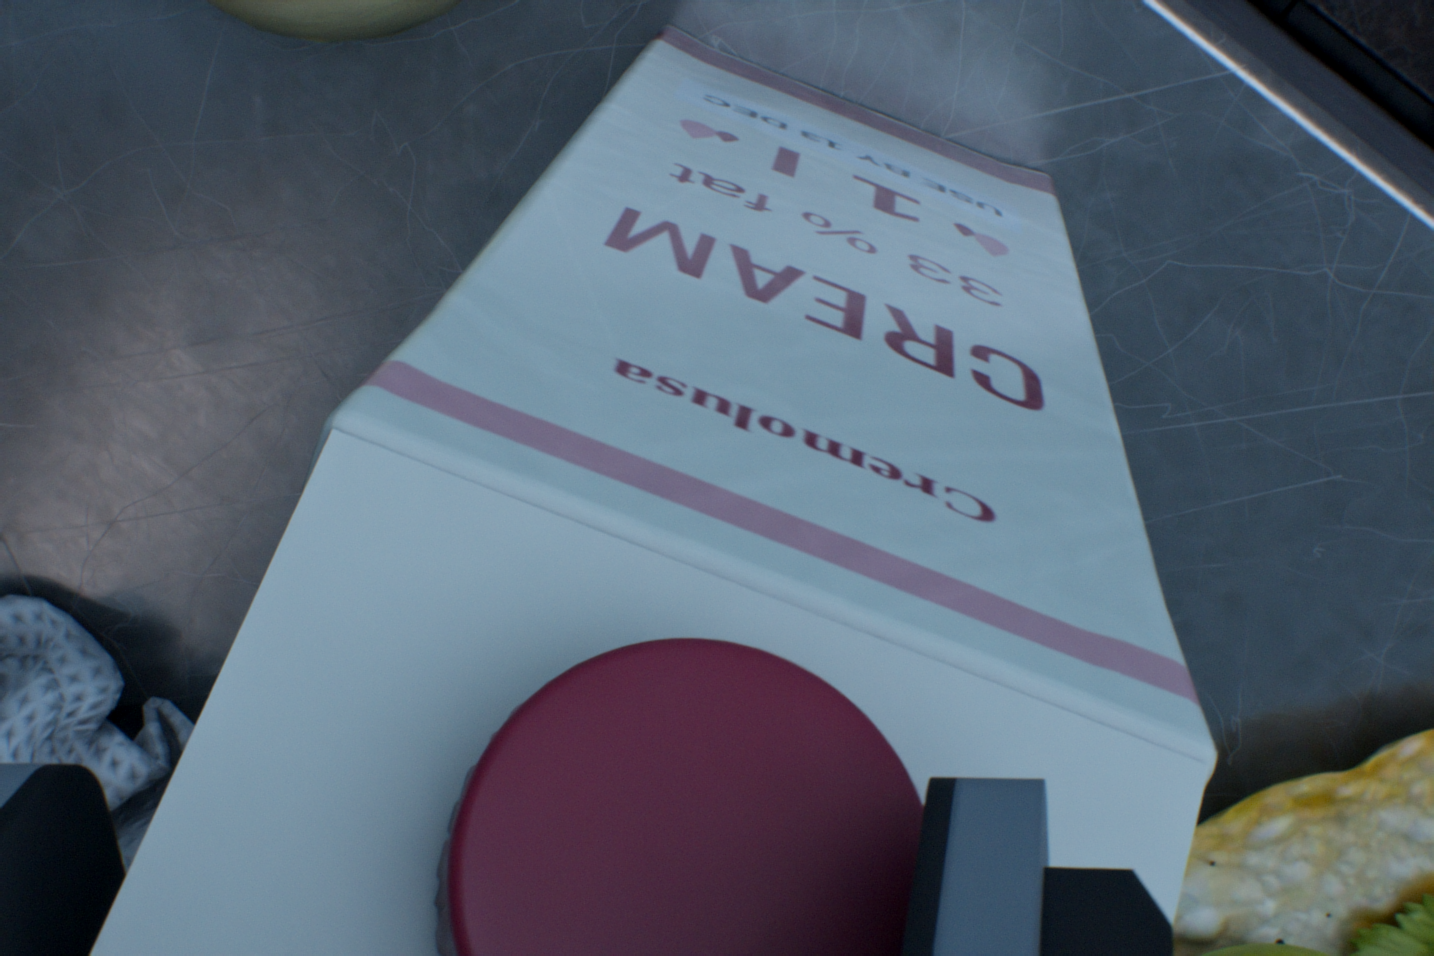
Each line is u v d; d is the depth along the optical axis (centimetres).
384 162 32.2
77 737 35.0
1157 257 31.4
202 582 35.6
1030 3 30.1
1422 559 32.9
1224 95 30.3
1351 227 30.9
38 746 34.6
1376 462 32.3
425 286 33.0
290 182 32.5
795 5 30.5
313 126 32.1
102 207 33.1
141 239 33.2
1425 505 32.5
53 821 12.4
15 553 35.8
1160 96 30.4
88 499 35.2
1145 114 30.6
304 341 33.6
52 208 33.2
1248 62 30.4
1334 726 34.2
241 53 31.8
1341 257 31.1
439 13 29.8
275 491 34.7
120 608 36.0
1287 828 34.1
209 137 32.4
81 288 33.7
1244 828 34.1
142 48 31.9
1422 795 33.9
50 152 32.8
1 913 11.8
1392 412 32.0
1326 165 30.6
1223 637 33.8
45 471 35.1
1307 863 34.9
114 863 13.1
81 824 12.7
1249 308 31.6
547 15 31.0
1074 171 31.0
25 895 12.0
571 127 31.7
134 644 36.3
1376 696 33.9
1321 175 30.6
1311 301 31.4
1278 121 30.4
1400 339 31.5
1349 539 32.9
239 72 31.9
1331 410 32.1
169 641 36.2
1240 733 34.5
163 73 32.1
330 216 32.7
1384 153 32.8
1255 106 30.3
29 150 32.8
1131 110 30.6
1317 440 32.3
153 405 34.4
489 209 32.3
